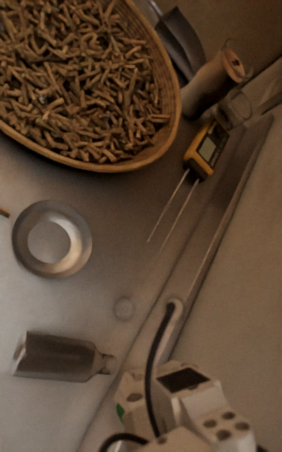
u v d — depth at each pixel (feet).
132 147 1.430
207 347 0.965
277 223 1.174
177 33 1.939
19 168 1.130
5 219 1.052
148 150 1.512
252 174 1.715
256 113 2.637
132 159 1.439
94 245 1.241
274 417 0.648
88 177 1.309
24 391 0.951
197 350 0.990
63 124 1.260
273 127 2.028
